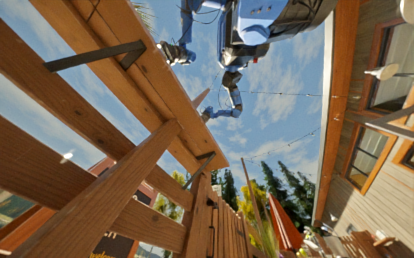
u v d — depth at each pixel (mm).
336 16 1622
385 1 1255
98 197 192
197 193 617
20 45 225
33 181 185
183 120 555
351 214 3520
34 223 307
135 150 309
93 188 194
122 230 275
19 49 222
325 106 2535
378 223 2594
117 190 223
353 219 3494
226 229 805
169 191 466
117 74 419
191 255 411
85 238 159
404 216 1949
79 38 359
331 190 4203
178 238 414
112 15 341
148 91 485
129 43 350
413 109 1189
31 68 231
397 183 1911
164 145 408
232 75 637
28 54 233
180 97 484
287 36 320
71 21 332
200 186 671
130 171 262
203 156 693
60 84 270
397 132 1149
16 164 175
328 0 223
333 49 1874
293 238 2327
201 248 473
